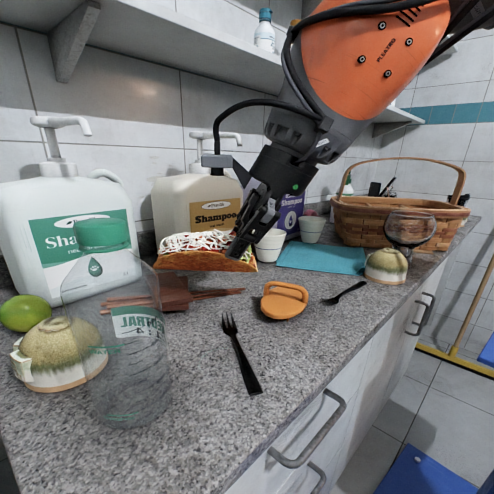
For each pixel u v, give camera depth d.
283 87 0.304
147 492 0.210
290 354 0.366
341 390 0.503
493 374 1.382
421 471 0.961
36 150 0.511
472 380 1.392
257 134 0.890
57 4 0.377
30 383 0.295
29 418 0.267
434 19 0.244
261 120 0.884
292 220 0.855
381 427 1.134
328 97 0.274
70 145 0.546
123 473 0.223
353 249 0.795
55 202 0.412
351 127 0.297
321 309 0.478
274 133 0.312
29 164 0.511
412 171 1.538
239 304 0.488
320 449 0.536
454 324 1.626
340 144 0.309
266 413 0.280
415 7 0.235
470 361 1.528
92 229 0.193
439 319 1.672
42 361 0.283
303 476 0.508
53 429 0.257
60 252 0.435
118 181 0.536
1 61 0.444
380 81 0.266
